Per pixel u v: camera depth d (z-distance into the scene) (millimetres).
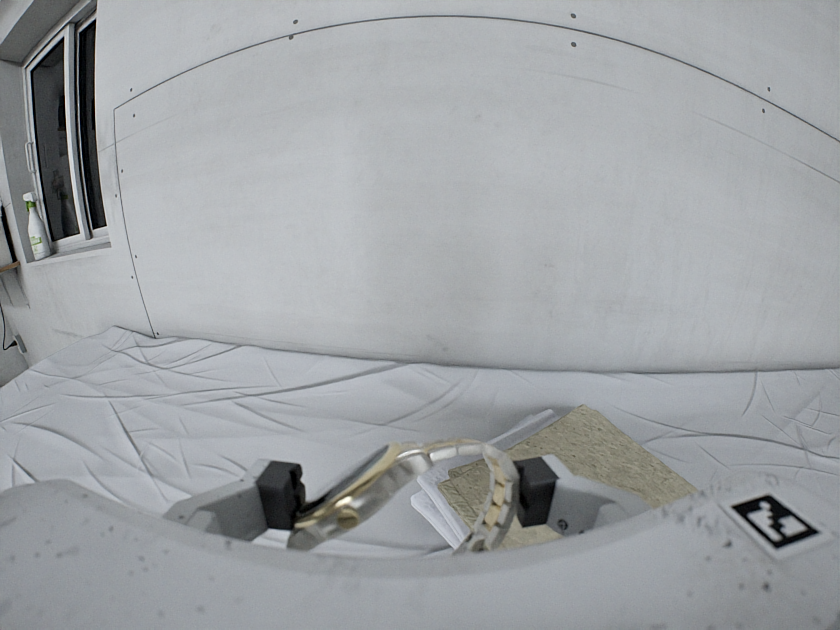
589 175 364
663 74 266
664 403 394
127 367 490
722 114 261
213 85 367
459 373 494
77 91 489
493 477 94
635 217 374
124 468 281
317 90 365
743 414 328
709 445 296
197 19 308
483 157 381
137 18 295
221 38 328
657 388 424
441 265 457
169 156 429
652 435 342
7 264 602
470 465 277
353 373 501
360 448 368
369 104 369
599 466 251
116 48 323
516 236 421
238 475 312
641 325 443
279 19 313
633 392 426
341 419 414
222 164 429
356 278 486
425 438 384
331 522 65
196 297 552
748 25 172
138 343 566
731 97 242
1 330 871
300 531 67
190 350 554
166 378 475
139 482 269
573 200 384
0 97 367
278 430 387
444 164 394
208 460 326
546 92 325
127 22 297
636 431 355
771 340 391
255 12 306
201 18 307
